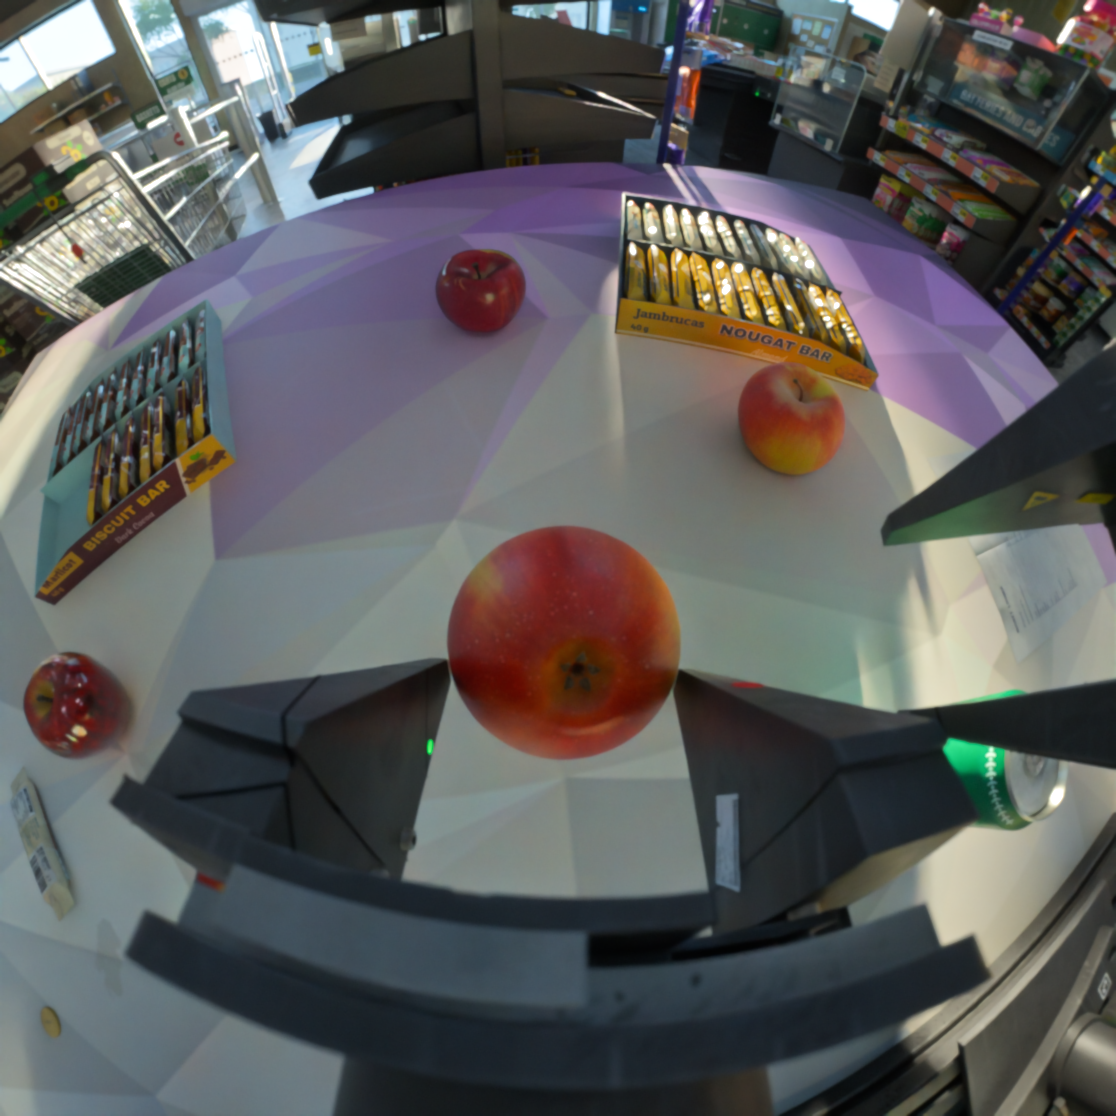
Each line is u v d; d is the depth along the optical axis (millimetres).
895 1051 115
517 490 288
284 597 255
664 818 207
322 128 3687
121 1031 105
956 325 437
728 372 341
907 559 271
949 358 392
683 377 335
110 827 175
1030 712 50
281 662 238
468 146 595
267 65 2823
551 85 834
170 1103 87
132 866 166
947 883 169
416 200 504
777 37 3559
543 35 417
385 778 83
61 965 116
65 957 120
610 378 332
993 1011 94
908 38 634
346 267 420
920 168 944
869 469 305
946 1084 82
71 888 147
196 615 247
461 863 195
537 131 595
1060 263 1294
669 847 200
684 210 420
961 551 275
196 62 2486
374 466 296
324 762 58
